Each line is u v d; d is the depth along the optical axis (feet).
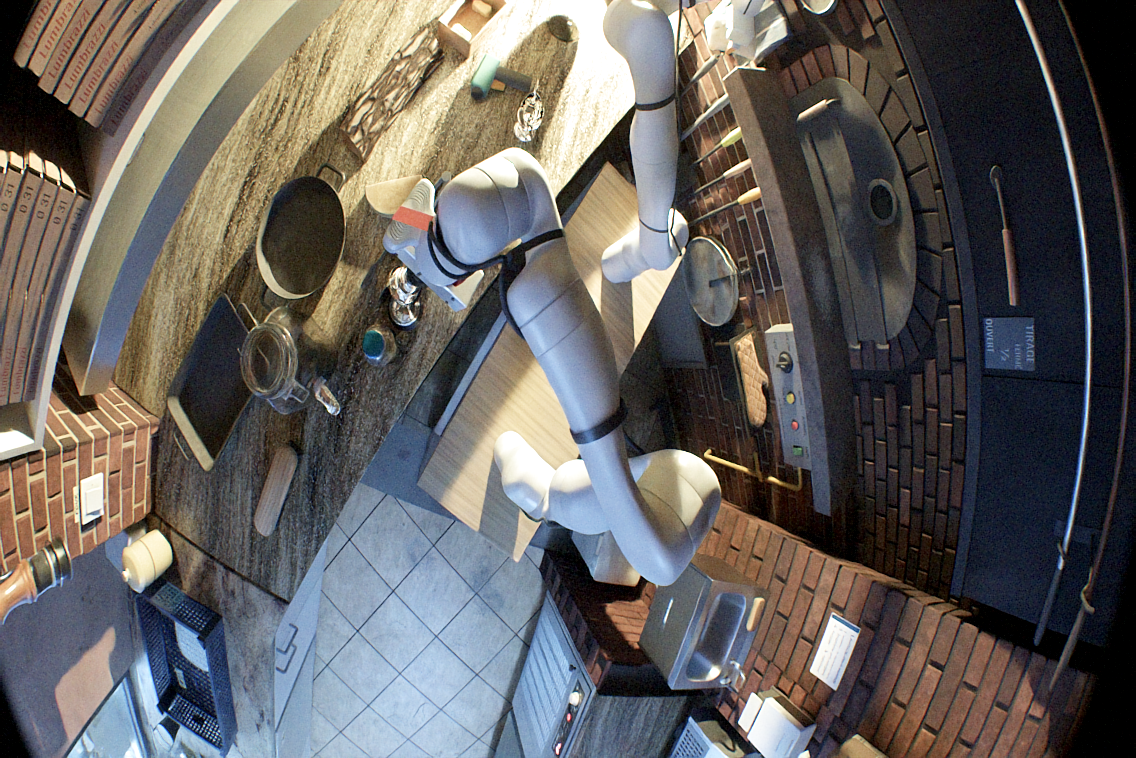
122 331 1.515
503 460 2.858
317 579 4.573
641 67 1.566
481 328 5.771
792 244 2.664
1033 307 0.713
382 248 2.653
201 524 2.261
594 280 3.596
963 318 1.629
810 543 3.620
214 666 2.038
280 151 2.358
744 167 3.354
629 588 5.723
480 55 2.759
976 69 0.639
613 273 3.457
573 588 5.031
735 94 2.619
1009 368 0.950
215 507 2.309
